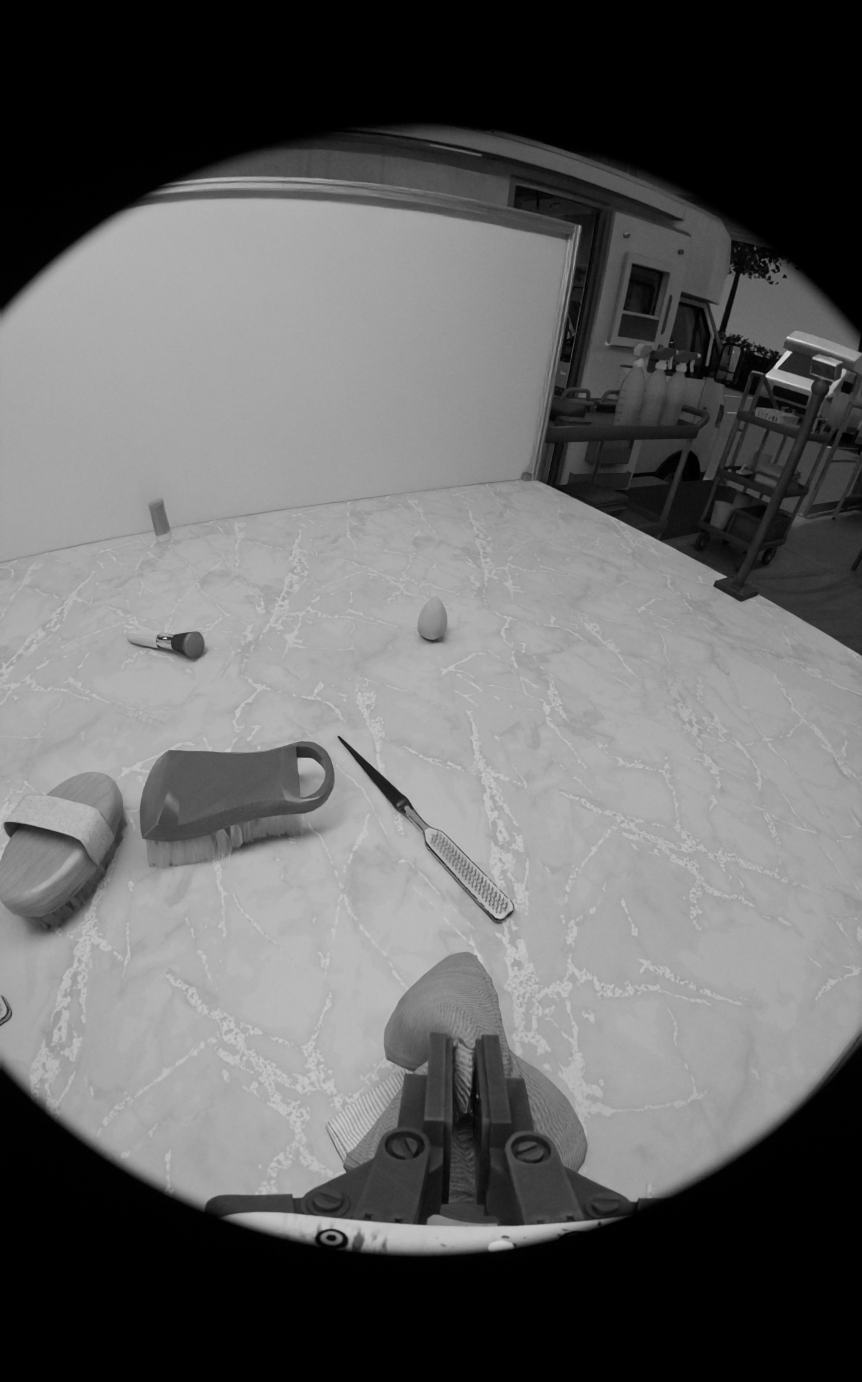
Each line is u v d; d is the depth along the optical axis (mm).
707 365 3964
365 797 459
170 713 526
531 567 856
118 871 382
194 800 386
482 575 820
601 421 1595
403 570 816
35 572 750
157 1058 284
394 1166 94
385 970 343
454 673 612
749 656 688
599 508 1850
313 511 992
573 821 453
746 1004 329
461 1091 132
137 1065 279
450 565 841
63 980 312
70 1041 282
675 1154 254
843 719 592
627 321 3001
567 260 938
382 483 1068
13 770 448
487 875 406
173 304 688
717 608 793
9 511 737
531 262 915
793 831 453
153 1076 275
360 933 362
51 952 325
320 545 870
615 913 385
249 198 638
